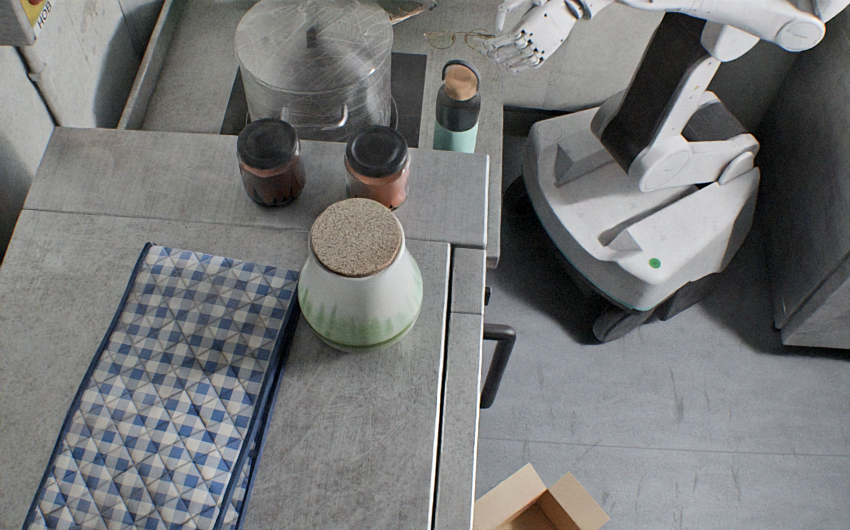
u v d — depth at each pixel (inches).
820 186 73.31
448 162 37.16
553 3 44.91
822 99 73.43
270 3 48.04
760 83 85.80
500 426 80.39
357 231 27.84
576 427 80.44
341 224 27.98
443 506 29.53
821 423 80.73
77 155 37.04
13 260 34.11
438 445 31.96
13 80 38.81
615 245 75.60
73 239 34.71
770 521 75.50
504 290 88.06
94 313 32.93
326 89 44.76
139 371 30.79
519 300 87.49
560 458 78.81
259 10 47.75
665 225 74.95
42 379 31.37
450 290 35.41
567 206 78.36
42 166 36.70
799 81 78.91
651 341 85.34
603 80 88.63
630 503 76.55
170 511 27.58
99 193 35.96
